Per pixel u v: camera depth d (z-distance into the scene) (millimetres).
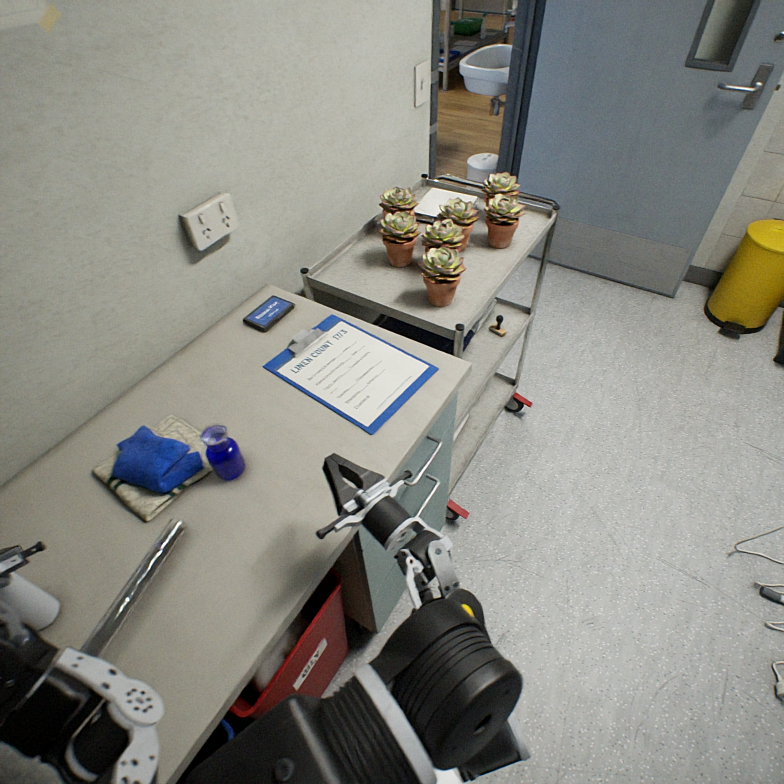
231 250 1157
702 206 2275
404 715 407
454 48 5231
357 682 403
